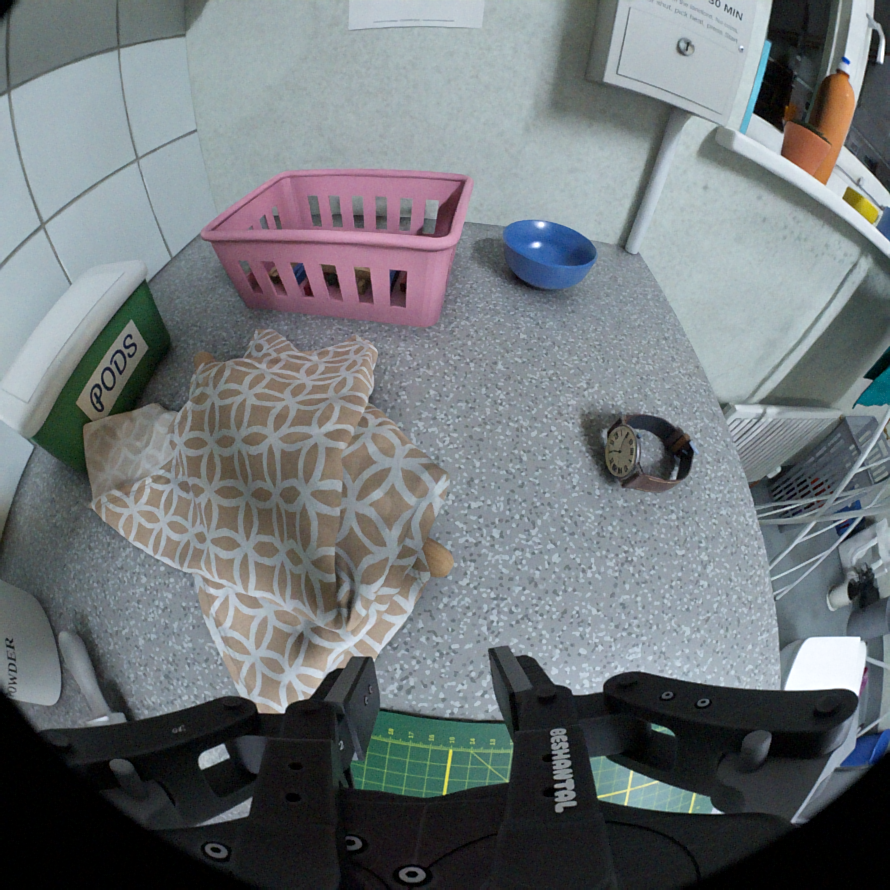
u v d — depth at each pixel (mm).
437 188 327
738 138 265
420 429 220
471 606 147
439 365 260
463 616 143
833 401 702
